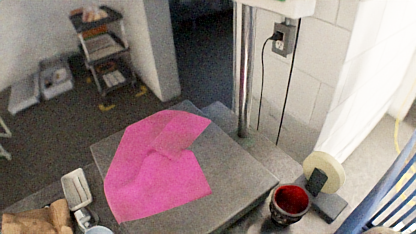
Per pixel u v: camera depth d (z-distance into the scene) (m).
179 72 2.788
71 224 0.510
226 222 0.451
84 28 1.821
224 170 0.541
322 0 0.591
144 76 2.559
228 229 0.521
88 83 2.741
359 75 0.793
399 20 0.836
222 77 2.661
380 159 1.680
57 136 2.036
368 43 0.689
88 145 1.938
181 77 2.698
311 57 0.727
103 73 2.595
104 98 2.352
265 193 0.496
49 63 2.963
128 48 2.207
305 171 0.555
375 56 0.822
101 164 0.562
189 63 2.948
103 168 0.552
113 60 2.849
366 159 1.695
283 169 0.643
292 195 0.502
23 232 0.435
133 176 0.532
